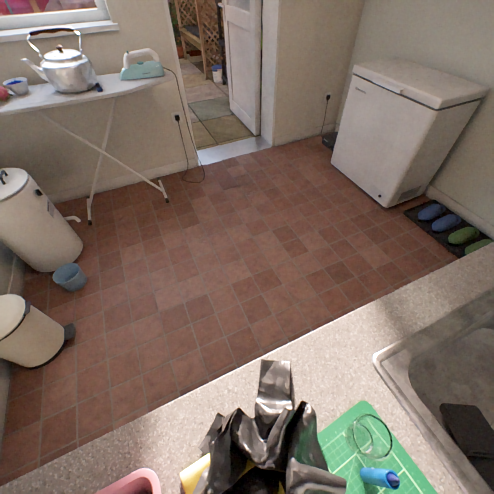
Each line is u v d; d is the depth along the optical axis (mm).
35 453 1123
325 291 1620
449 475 385
